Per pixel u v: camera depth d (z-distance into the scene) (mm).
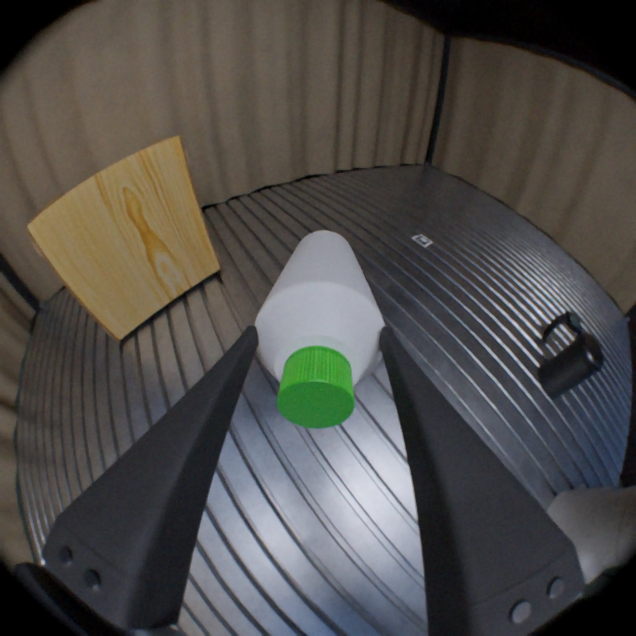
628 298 329
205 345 336
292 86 473
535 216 656
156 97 308
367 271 433
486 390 278
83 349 326
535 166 529
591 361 167
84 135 254
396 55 474
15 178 160
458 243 512
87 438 219
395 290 402
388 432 257
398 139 808
